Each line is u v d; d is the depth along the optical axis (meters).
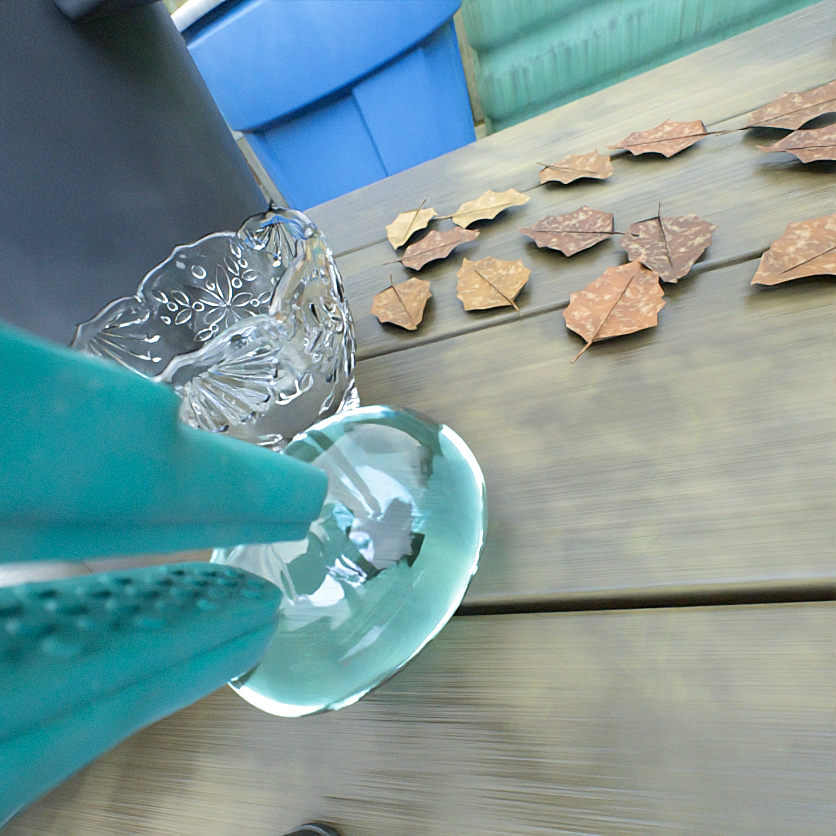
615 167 0.247
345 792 0.105
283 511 0.050
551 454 0.143
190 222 0.196
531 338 0.182
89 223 0.164
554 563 0.120
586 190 0.242
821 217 0.158
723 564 0.105
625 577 0.112
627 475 0.129
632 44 1.197
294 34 0.663
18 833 0.129
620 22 1.164
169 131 0.183
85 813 0.125
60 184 0.153
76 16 0.140
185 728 0.130
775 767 0.082
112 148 0.163
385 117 0.784
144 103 0.172
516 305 0.200
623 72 1.265
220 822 0.111
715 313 0.155
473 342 0.195
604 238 0.201
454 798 0.096
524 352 0.178
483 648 0.113
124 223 0.173
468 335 0.199
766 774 0.082
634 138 0.249
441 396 0.180
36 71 0.140
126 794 0.124
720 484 0.117
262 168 2.196
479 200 0.275
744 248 0.169
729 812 0.080
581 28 1.188
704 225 0.182
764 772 0.082
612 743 0.092
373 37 0.688
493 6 1.144
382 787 0.103
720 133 0.219
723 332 0.148
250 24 0.657
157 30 0.182
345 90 0.739
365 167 0.853
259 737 0.120
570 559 0.120
